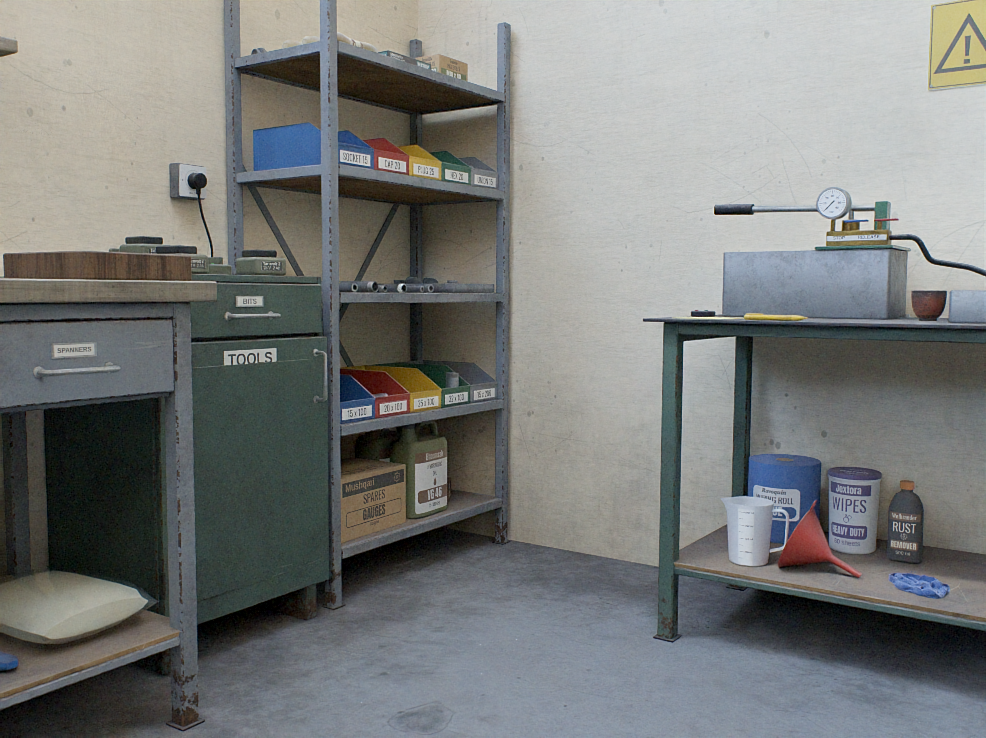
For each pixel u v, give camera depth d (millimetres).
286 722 1898
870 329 2037
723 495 2858
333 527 2563
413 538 3326
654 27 2889
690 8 2821
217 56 2683
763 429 2775
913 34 2481
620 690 2058
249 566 2271
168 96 2557
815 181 2646
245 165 2785
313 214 3021
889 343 2562
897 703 1999
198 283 1809
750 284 2465
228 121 2694
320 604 2617
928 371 2511
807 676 2138
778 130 2696
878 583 2171
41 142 2272
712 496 2878
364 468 2807
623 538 3060
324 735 1843
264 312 2276
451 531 3426
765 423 2770
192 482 1853
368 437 3023
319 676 2126
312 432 2423
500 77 3140
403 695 2028
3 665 1623
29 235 2258
